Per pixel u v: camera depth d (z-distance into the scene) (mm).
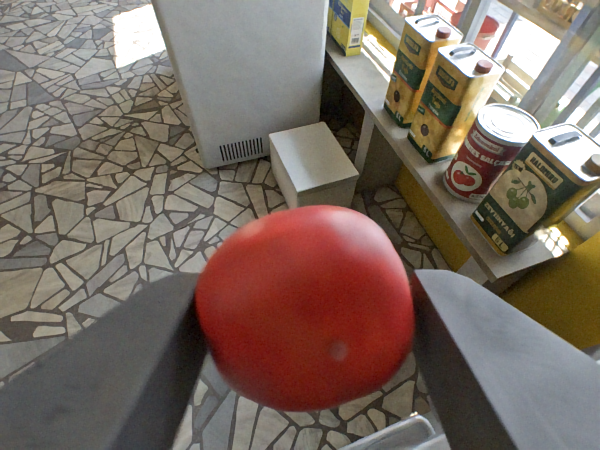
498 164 835
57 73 2120
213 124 1422
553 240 896
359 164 1492
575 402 57
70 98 1977
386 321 78
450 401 74
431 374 85
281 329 73
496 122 817
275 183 1645
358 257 75
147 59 2253
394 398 1109
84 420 55
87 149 1736
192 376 88
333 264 73
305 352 73
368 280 75
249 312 73
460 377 69
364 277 75
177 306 83
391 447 558
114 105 1955
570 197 655
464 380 67
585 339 907
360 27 1324
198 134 1438
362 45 1468
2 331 1190
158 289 91
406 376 1150
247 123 1479
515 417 54
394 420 1072
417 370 1164
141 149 1749
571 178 631
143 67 2195
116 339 73
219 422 1052
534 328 75
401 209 1579
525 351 68
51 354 69
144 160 1704
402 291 84
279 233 79
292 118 1545
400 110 1111
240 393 82
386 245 85
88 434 53
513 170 748
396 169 1567
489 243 879
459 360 69
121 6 2694
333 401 77
